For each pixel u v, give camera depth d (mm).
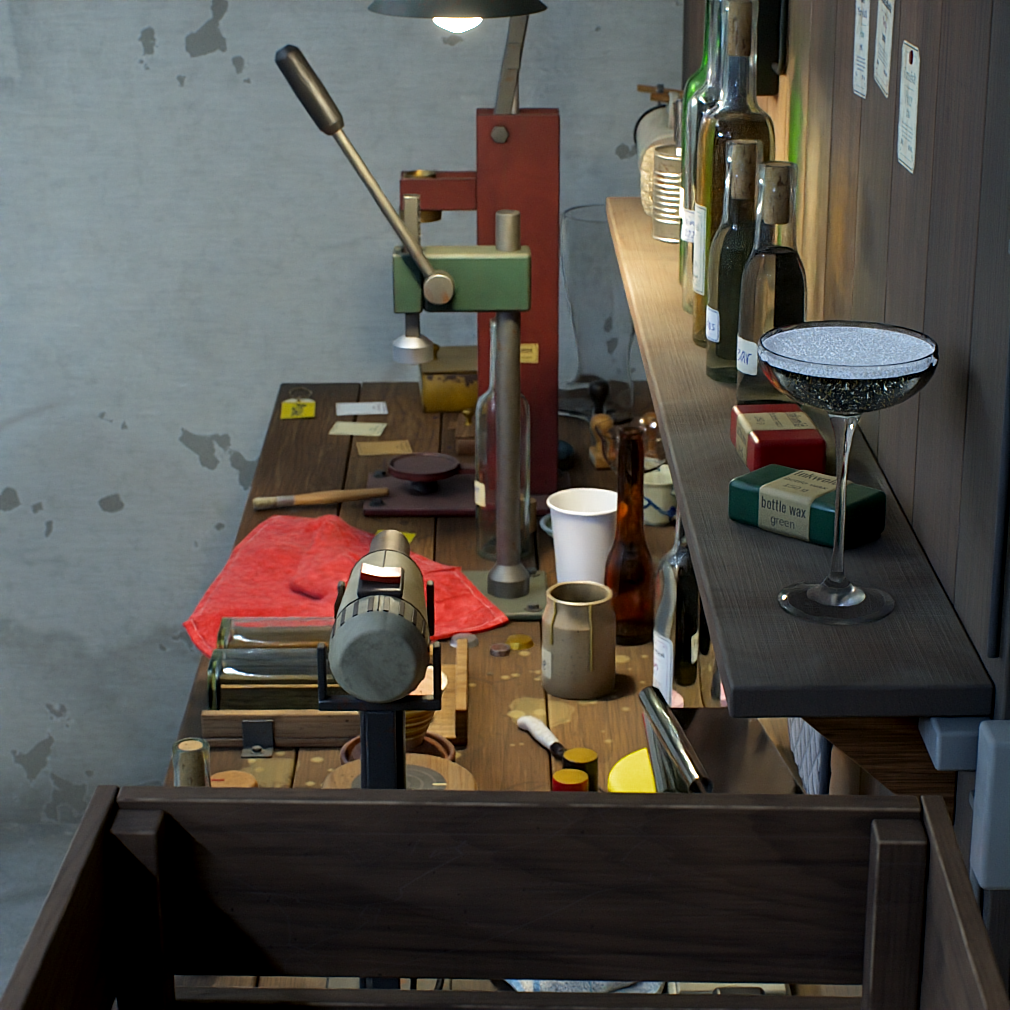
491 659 2501
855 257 1792
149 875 970
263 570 2734
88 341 3732
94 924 946
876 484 1641
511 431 2590
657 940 997
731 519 1565
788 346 1387
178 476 3807
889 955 971
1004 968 1342
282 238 3681
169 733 3954
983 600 1338
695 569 1517
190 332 3729
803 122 2079
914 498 1551
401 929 999
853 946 995
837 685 1306
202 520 3832
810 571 1477
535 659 2501
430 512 2935
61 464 3799
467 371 3351
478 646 2536
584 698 2397
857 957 997
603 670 2396
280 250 3687
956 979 886
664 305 2129
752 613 1409
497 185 2851
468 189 2852
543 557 2799
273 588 2691
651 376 1911
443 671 2445
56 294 3706
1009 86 1266
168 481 3810
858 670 1326
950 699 1308
